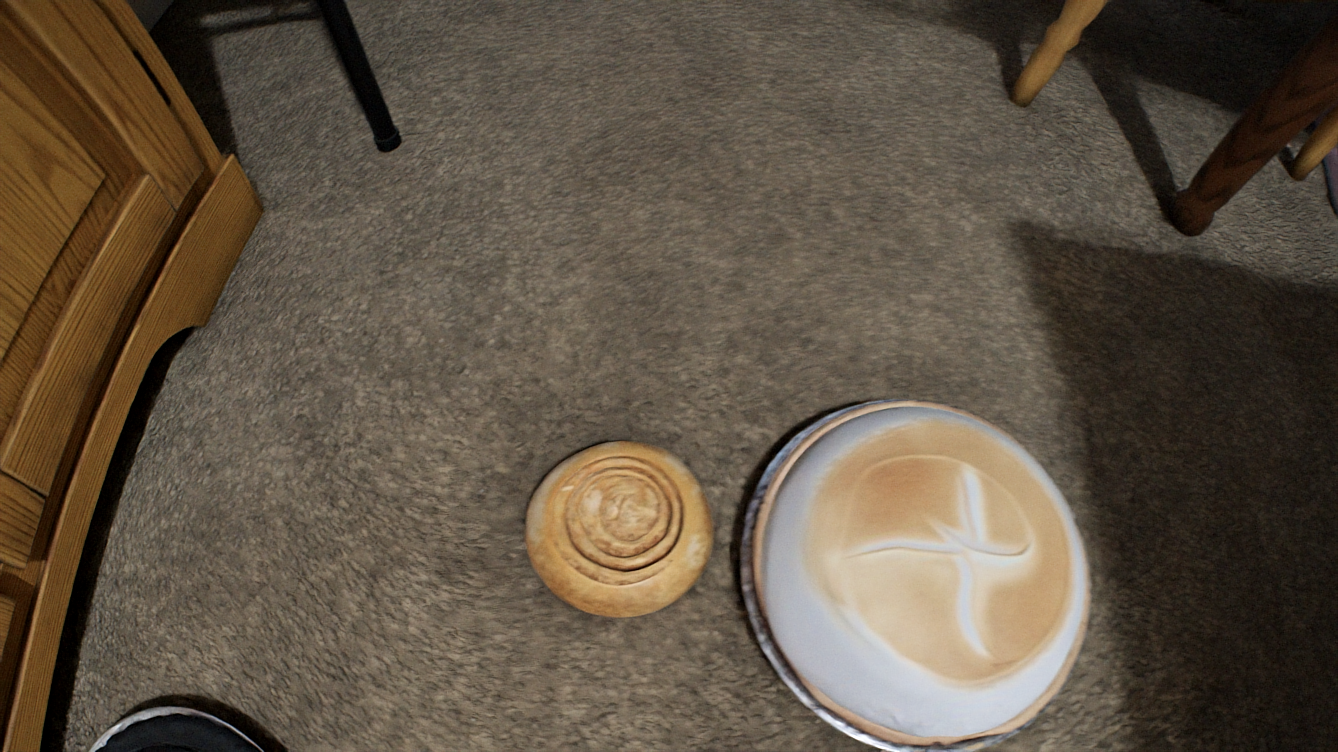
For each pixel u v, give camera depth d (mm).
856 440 449
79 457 418
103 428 436
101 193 360
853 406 499
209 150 475
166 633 469
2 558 339
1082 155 629
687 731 461
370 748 453
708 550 475
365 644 472
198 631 471
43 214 318
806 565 428
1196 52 721
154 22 702
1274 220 627
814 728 463
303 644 471
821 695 434
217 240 524
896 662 409
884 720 424
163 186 416
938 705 409
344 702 461
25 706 375
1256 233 618
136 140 371
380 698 462
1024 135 631
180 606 476
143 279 449
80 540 429
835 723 439
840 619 417
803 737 461
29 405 343
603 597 455
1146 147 645
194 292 513
